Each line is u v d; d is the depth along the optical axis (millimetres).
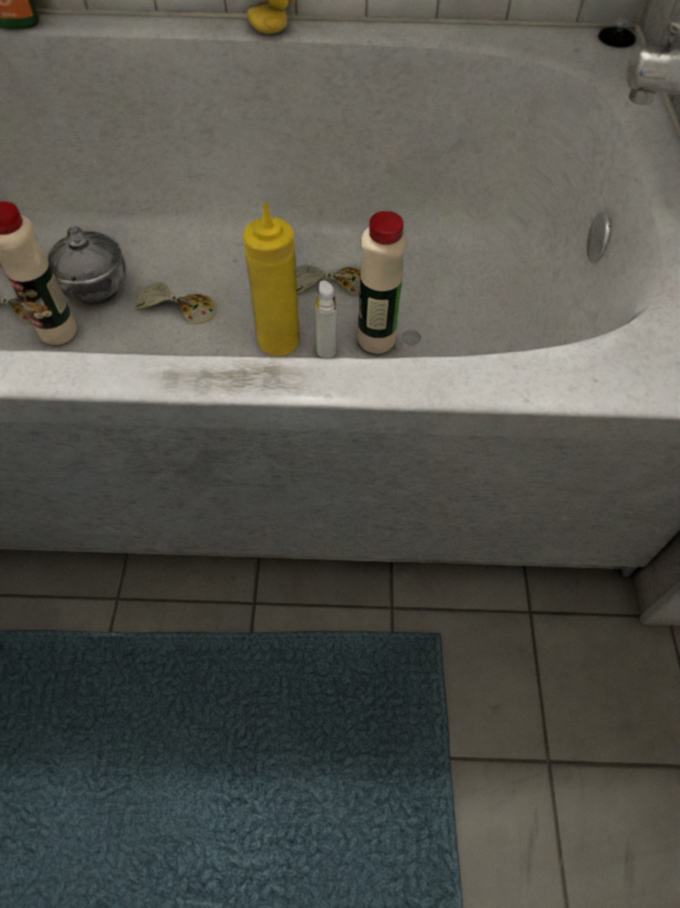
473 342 1109
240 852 831
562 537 904
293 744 897
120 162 1193
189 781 872
